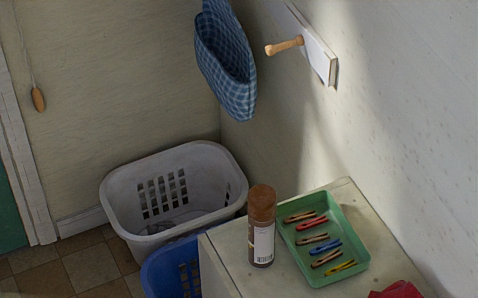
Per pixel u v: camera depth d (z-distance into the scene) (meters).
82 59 2.368
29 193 2.633
